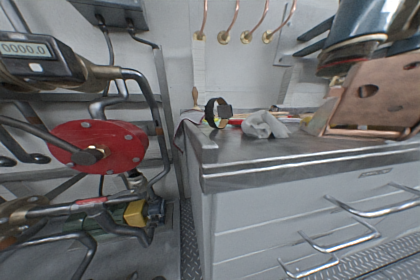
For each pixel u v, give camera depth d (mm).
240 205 126
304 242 249
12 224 266
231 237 161
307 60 587
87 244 460
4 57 193
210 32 465
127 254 543
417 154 130
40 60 204
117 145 248
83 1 308
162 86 500
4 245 311
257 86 605
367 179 161
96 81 290
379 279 461
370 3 317
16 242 330
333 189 154
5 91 328
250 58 539
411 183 207
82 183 668
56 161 581
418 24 371
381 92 99
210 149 69
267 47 532
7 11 314
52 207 291
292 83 565
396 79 93
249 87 599
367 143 116
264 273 314
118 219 572
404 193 227
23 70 205
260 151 99
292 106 710
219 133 179
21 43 189
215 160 74
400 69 90
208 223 163
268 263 271
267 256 242
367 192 185
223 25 463
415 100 93
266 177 93
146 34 431
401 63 89
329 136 141
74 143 229
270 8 468
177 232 638
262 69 573
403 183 199
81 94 431
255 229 164
